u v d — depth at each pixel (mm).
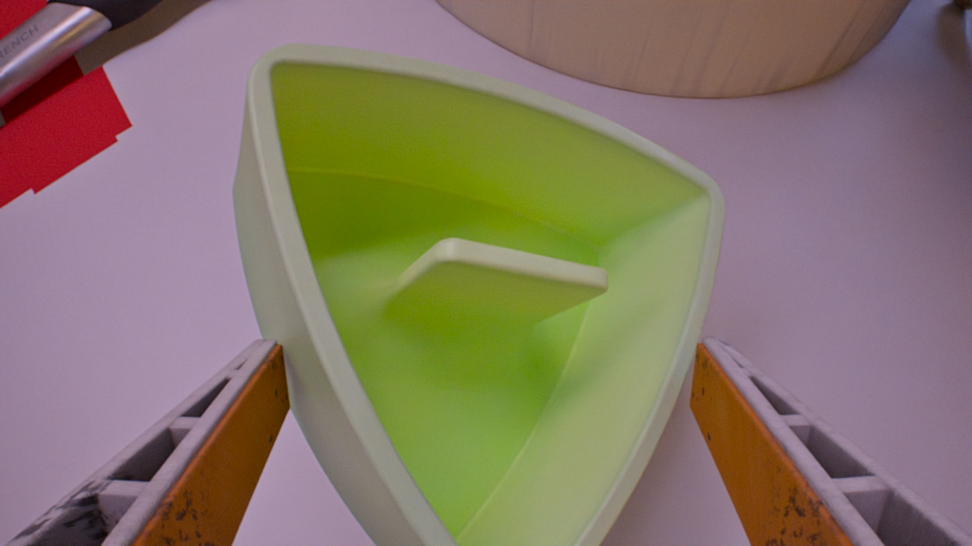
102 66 248
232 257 218
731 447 102
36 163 231
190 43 253
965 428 201
